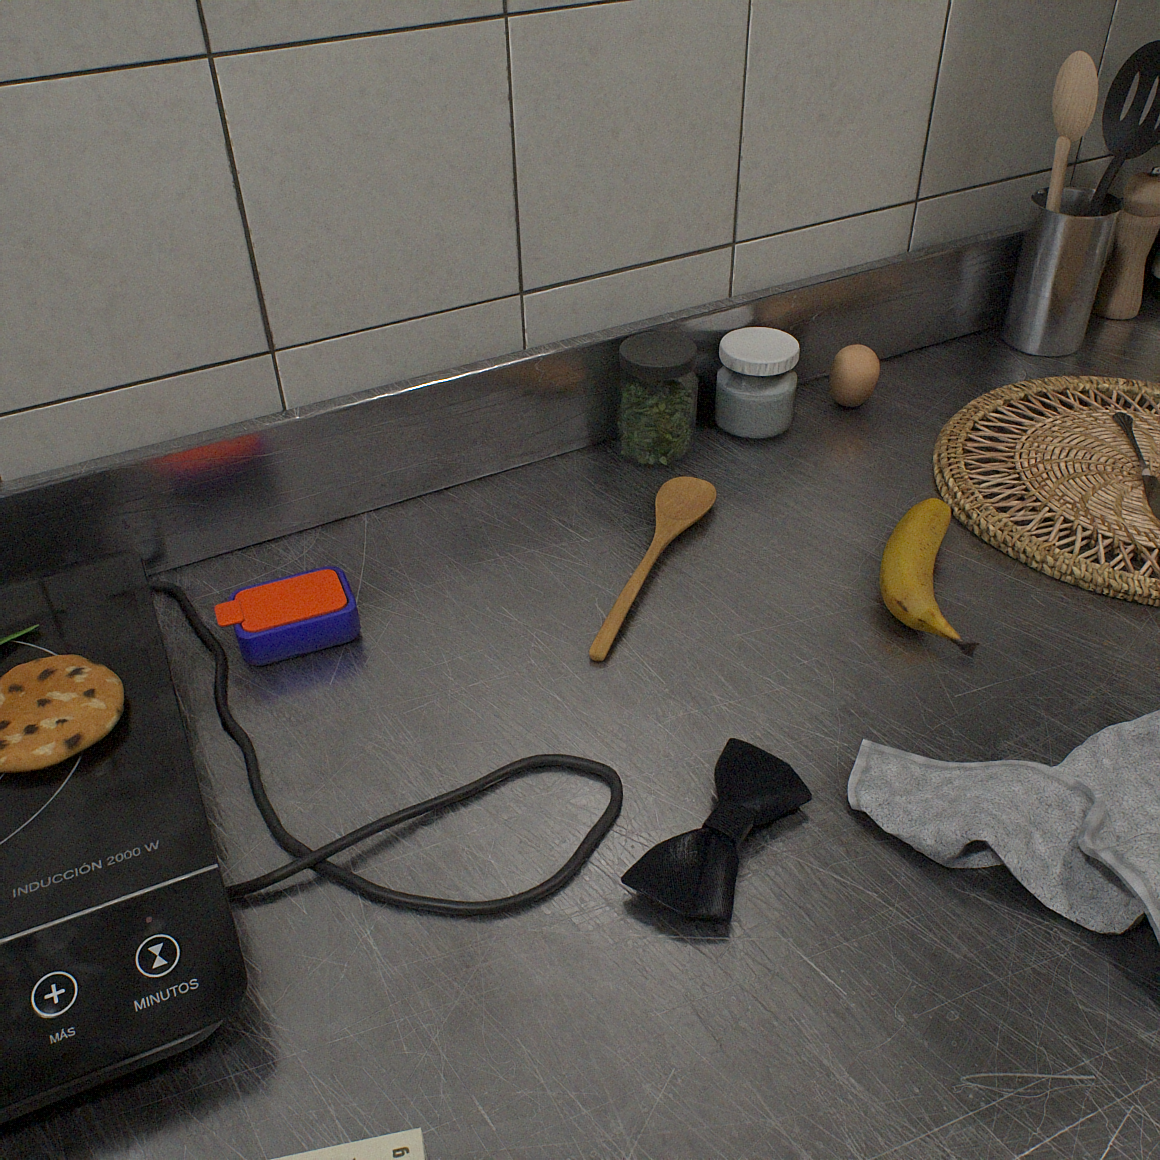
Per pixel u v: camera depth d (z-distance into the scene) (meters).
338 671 0.753
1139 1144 0.499
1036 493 0.881
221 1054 0.541
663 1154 0.499
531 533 0.873
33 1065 0.496
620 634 0.777
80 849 0.562
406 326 0.847
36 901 0.538
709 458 0.954
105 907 0.536
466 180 0.806
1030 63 0.994
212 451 0.806
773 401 0.949
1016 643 0.761
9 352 0.723
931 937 0.583
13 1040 0.500
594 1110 0.516
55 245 0.702
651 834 0.640
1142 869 0.558
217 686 0.734
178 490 0.810
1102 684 0.728
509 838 0.640
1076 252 1.018
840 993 0.559
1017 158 1.051
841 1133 0.505
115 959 0.524
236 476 0.826
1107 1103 0.513
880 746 0.683
